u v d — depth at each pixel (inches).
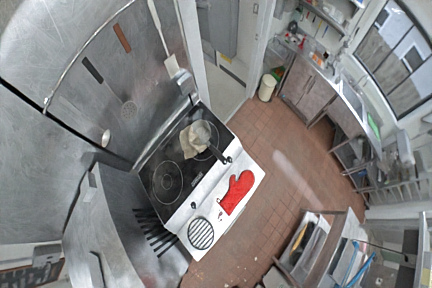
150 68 17.36
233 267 47.10
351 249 15.22
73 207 11.54
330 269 16.63
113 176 17.62
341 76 41.87
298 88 59.39
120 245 10.27
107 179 15.33
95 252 9.06
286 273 30.88
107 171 16.43
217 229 24.73
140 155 26.83
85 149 12.16
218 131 28.07
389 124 22.79
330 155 62.54
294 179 60.13
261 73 67.47
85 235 9.71
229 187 27.18
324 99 47.51
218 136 27.65
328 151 61.43
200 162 25.88
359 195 48.75
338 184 55.16
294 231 50.49
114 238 10.50
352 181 53.68
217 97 80.14
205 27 74.07
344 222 21.02
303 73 50.84
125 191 18.99
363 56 54.67
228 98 79.50
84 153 12.16
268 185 60.35
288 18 47.79
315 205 53.52
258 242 50.86
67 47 4.28
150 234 17.84
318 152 64.07
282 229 51.81
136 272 9.29
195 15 16.75
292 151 65.61
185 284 43.62
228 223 25.10
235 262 48.02
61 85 5.29
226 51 64.47
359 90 35.23
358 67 31.35
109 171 17.08
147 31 12.86
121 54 11.57
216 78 86.27
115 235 10.67
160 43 15.99
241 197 26.01
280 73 73.02
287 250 41.05
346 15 23.15
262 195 58.87
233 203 25.60
